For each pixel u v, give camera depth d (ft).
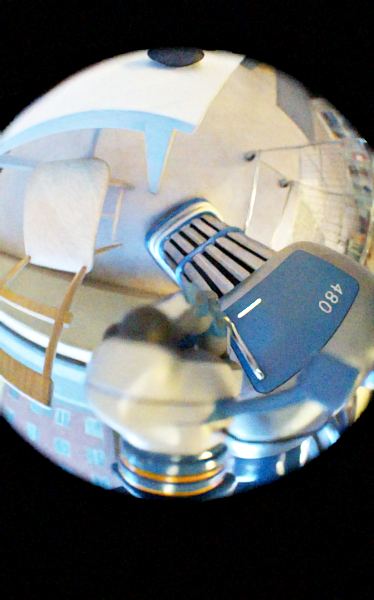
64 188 0.802
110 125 0.296
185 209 2.040
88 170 0.799
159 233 2.096
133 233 2.554
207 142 1.865
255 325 0.436
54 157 1.163
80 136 1.147
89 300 2.206
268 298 0.475
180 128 0.246
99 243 2.466
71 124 0.181
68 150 1.234
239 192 2.540
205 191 2.430
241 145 1.934
